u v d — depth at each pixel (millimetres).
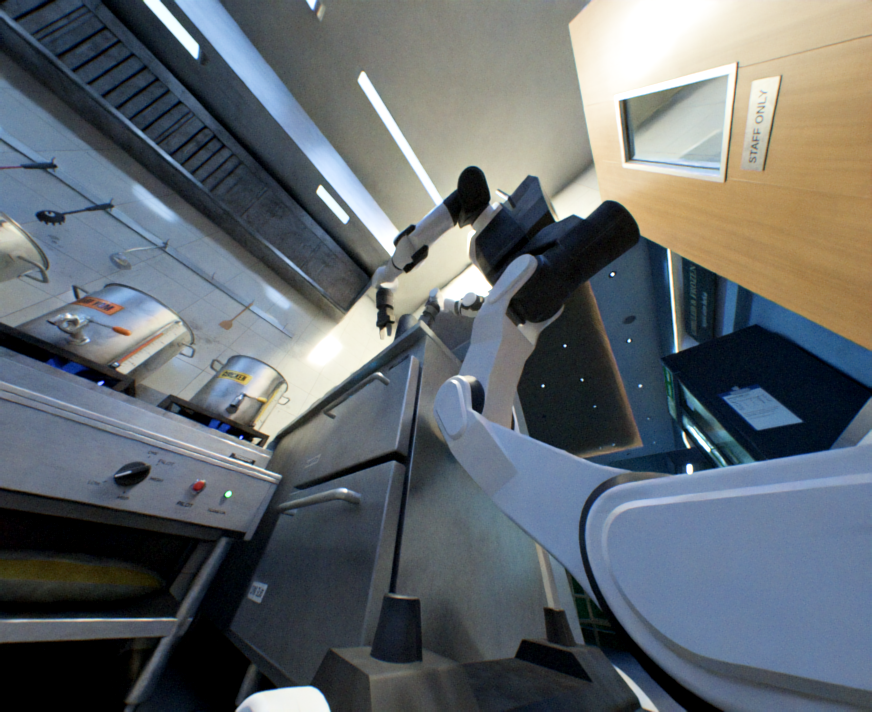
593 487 238
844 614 104
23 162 1061
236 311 1535
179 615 504
